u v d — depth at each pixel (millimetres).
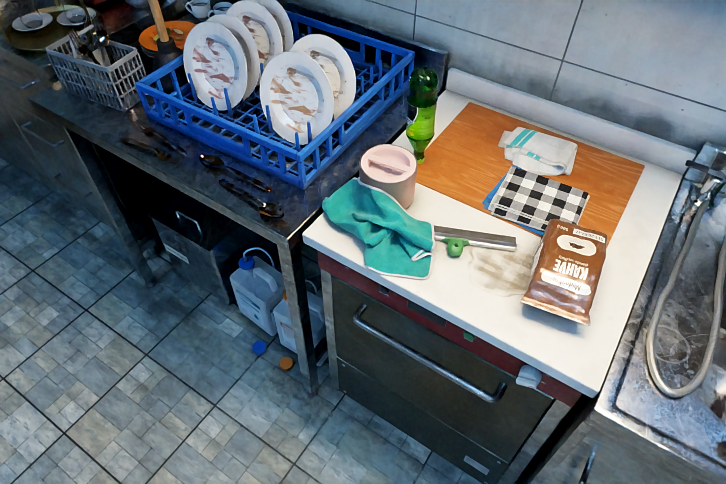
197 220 1765
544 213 1072
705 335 921
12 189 2368
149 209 1943
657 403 838
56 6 1589
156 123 1296
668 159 1181
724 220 1106
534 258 985
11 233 2193
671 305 962
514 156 1211
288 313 1813
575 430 907
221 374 1779
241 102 1314
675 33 1047
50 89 1390
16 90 1635
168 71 1296
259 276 1723
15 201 2317
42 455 1598
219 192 1136
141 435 1640
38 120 1697
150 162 1199
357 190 1110
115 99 1303
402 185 1033
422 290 968
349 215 1077
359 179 1085
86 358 1814
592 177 1174
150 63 1480
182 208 1801
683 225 1096
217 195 1130
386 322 1161
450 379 1054
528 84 1299
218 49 1258
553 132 1281
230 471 1571
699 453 783
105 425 1660
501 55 1291
